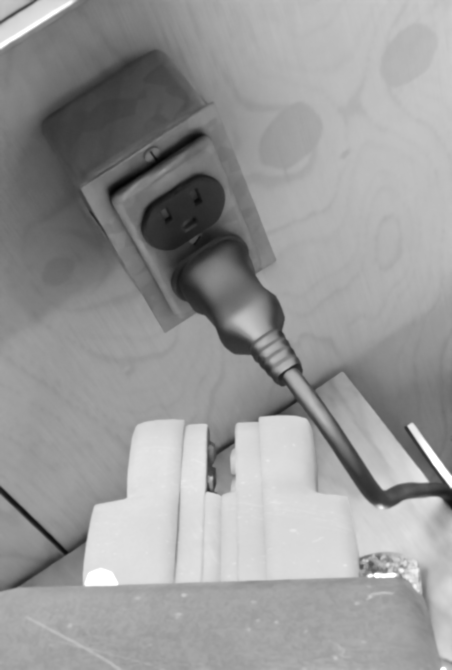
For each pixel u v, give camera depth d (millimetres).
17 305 536
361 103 558
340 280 651
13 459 615
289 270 621
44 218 507
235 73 504
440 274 699
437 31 549
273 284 623
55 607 86
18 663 81
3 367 561
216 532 153
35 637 83
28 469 628
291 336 666
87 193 442
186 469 166
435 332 744
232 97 513
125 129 449
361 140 577
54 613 86
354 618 84
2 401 578
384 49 540
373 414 693
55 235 517
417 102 578
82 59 458
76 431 626
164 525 152
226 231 488
